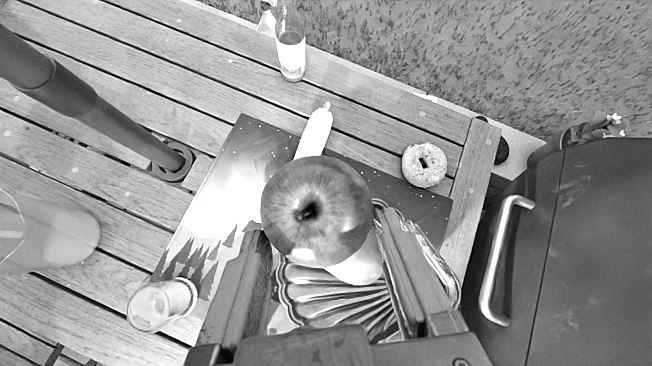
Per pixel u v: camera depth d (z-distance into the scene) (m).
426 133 0.534
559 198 0.424
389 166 0.512
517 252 0.464
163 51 0.540
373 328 0.414
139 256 0.442
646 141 0.330
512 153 0.984
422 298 0.094
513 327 0.409
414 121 0.539
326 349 0.055
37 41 0.529
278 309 0.436
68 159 0.474
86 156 0.478
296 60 0.477
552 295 0.369
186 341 0.417
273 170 0.493
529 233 0.455
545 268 0.397
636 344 0.261
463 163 0.523
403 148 0.522
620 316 0.283
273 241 0.136
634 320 0.270
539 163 0.501
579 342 0.312
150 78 0.524
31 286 0.420
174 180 0.480
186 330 0.421
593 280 0.325
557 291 0.364
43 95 0.239
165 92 0.519
